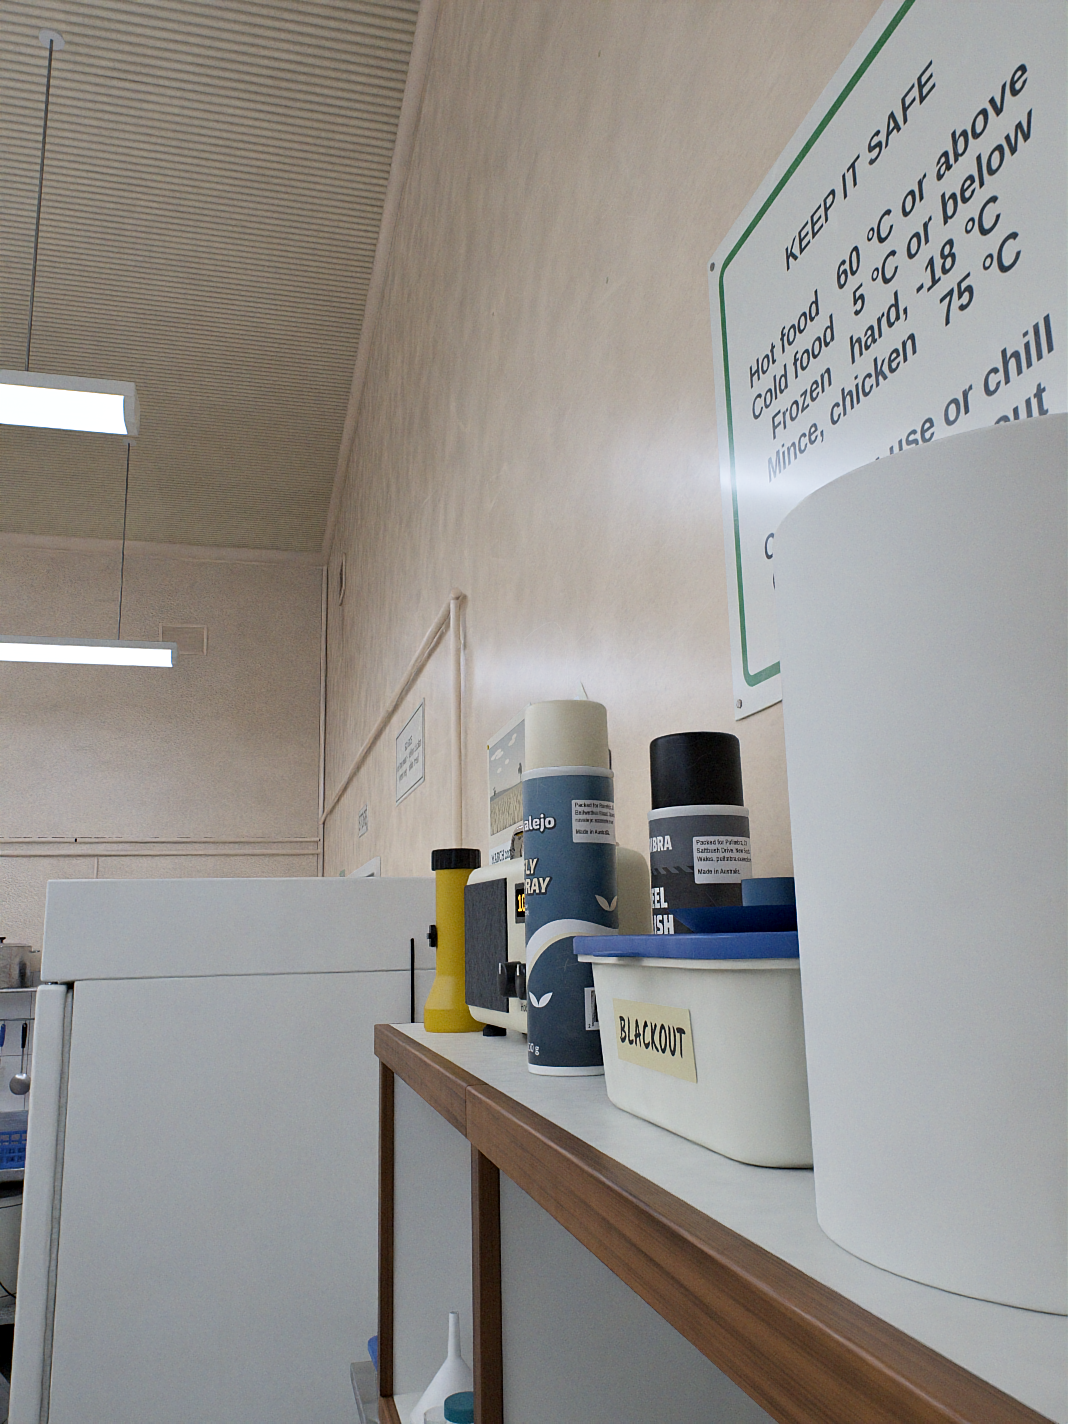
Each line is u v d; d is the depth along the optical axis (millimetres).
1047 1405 203
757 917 491
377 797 3458
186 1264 1874
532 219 1623
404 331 3107
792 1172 402
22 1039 5409
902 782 291
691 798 668
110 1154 1878
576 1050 689
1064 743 268
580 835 717
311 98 2897
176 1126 1912
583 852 715
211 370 4271
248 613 6195
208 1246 1888
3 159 3102
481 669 1902
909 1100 280
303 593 6299
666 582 1046
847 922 304
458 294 2239
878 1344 233
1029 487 282
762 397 847
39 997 1900
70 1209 1846
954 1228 266
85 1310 1822
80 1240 1841
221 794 5960
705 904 652
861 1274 282
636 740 1116
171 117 2954
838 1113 306
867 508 309
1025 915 265
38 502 5503
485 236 1974
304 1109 1971
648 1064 498
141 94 2874
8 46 2708
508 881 882
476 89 2103
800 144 798
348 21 2664
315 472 5211
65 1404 1789
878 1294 267
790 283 807
